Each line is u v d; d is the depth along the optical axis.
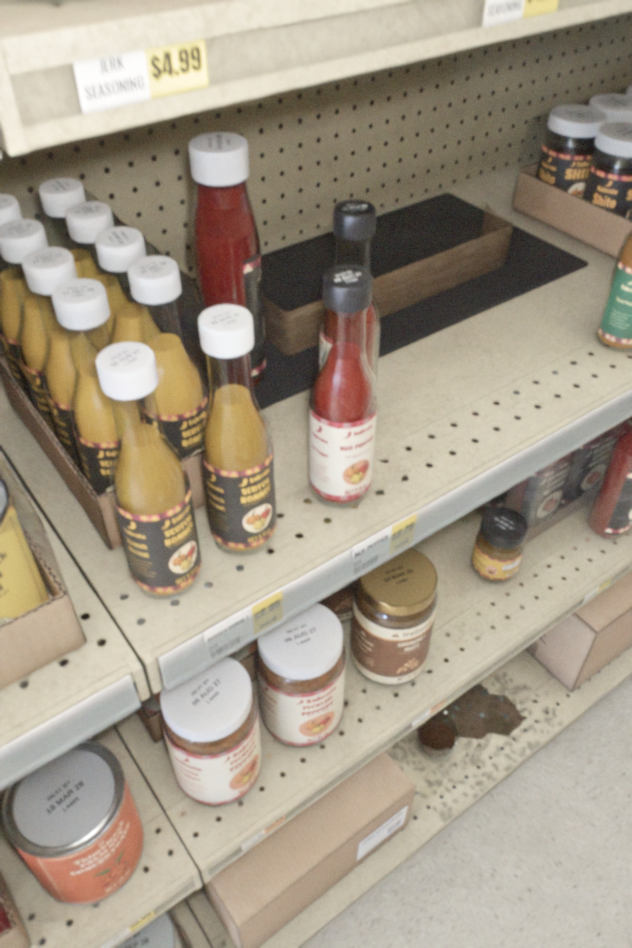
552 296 0.817
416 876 1.207
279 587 0.535
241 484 0.501
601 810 1.284
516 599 0.969
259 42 0.309
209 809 0.776
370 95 0.879
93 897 0.704
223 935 1.013
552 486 0.986
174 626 0.510
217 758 0.703
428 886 1.197
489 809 1.284
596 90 1.111
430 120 0.954
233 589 0.533
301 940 1.010
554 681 1.290
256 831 0.765
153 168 0.770
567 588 0.982
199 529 0.573
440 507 0.607
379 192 0.971
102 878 0.688
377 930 1.152
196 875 0.733
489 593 0.975
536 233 0.922
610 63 1.096
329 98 0.848
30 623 0.456
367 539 0.563
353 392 0.518
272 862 0.958
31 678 0.481
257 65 0.313
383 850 1.092
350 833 0.983
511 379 0.710
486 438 0.650
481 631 0.934
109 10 0.274
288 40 0.316
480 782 1.164
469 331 0.768
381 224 0.933
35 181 0.708
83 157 0.722
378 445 0.642
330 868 0.997
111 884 0.705
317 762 0.813
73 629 0.482
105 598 0.526
